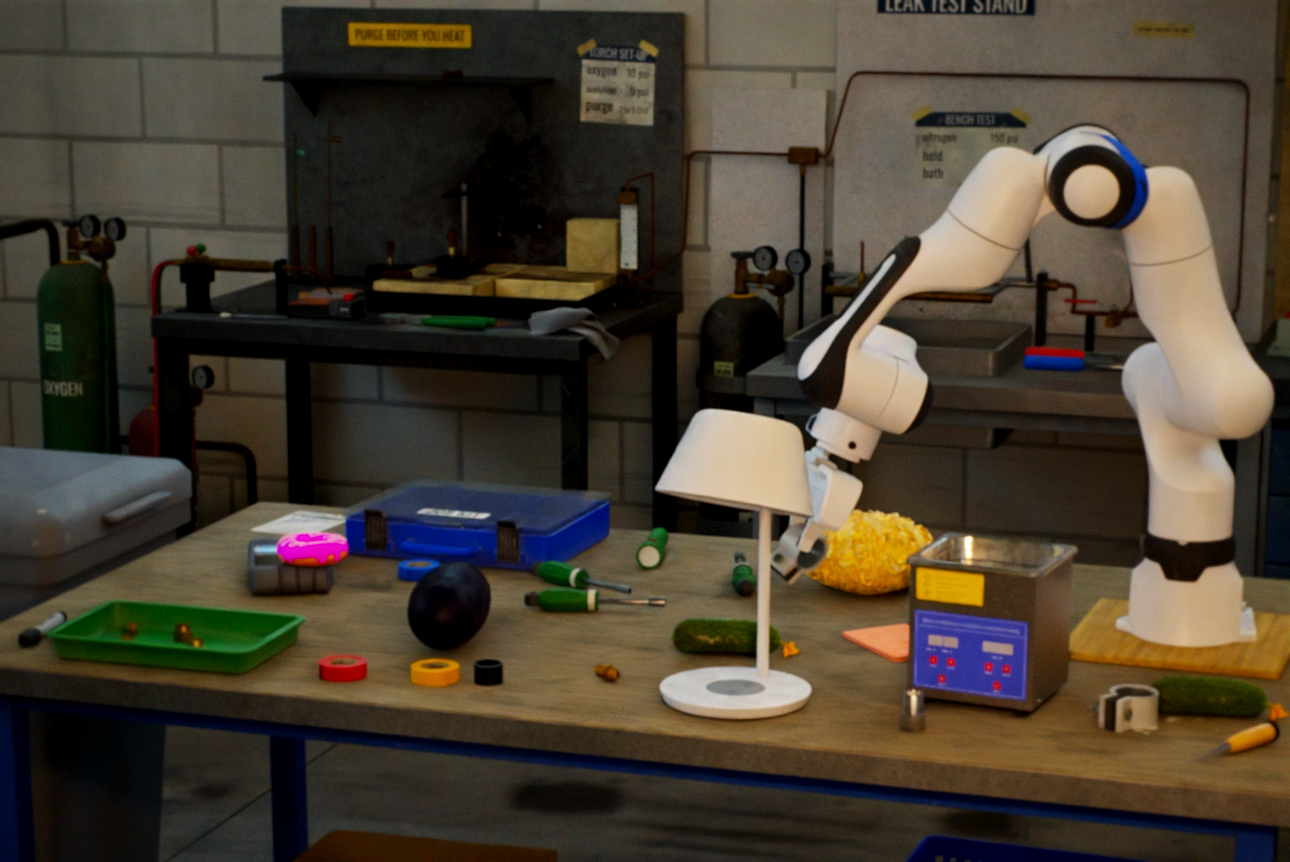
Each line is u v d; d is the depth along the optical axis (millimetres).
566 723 3382
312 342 5774
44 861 4308
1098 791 3179
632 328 5897
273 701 3504
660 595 3980
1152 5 5738
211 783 5670
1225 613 3676
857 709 3432
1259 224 5761
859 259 6052
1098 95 5812
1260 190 5746
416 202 6368
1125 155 3518
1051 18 5810
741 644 3650
